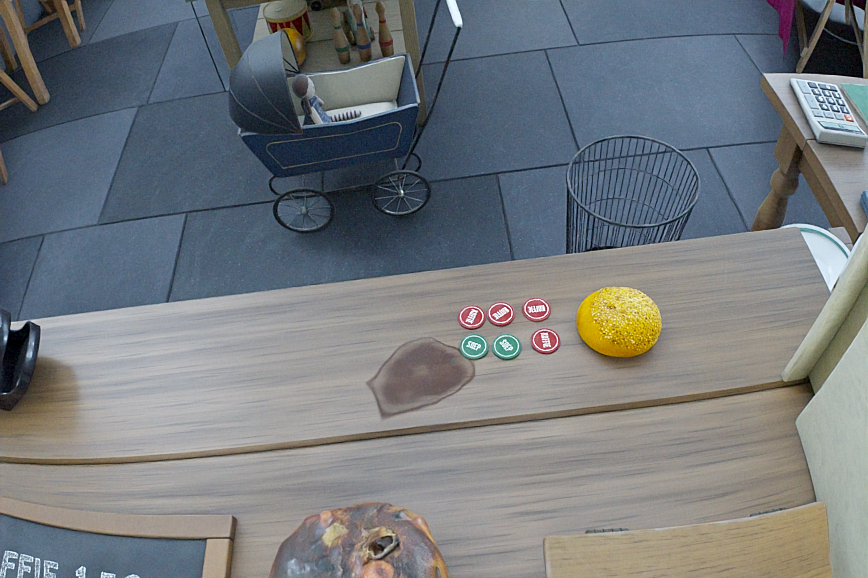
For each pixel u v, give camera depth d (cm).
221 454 55.5
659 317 56.6
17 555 48.5
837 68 227.5
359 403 56.8
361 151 178.4
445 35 257.3
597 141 151.0
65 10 274.2
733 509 47.7
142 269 194.5
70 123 249.4
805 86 100.4
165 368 61.1
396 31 223.0
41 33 316.5
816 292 59.0
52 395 60.3
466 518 49.7
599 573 39.4
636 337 55.0
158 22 292.5
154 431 57.0
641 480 50.1
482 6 268.5
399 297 63.6
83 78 270.7
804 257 61.7
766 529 39.4
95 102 256.1
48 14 330.2
